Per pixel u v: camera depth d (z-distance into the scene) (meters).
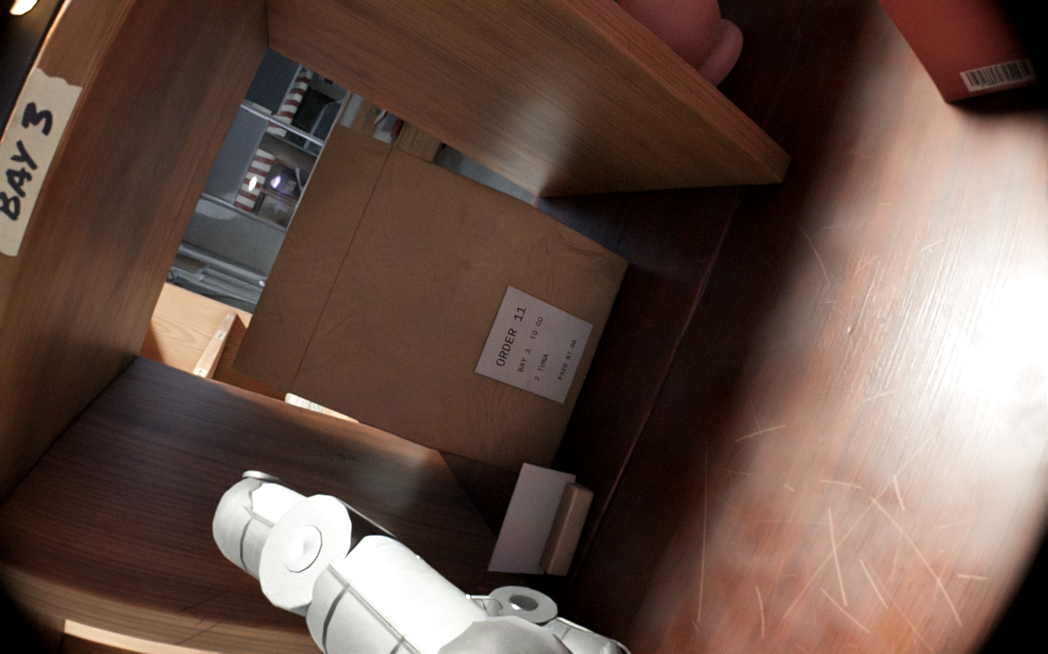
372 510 0.346
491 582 0.319
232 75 0.337
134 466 0.264
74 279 0.199
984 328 0.170
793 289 0.250
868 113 0.244
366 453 0.442
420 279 0.317
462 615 0.103
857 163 0.242
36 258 0.153
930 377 0.181
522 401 0.341
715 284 0.297
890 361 0.197
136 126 0.200
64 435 0.255
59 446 0.244
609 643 0.155
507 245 0.323
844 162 0.248
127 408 0.321
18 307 0.151
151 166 0.246
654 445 0.291
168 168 0.281
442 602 0.106
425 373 0.315
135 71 0.172
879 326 0.206
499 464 0.339
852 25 0.270
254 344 0.307
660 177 0.349
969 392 0.167
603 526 0.301
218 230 5.176
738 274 0.285
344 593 0.110
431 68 0.330
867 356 0.207
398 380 0.313
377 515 0.342
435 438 0.315
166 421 0.332
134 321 0.354
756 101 0.320
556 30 0.228
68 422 0.264
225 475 0.303
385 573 0.113
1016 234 0.168
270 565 0.123
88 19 0.138
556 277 0.342
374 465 0.424
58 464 0.230
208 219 5.117
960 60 0.182
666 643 0.235
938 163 0.205
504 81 0.305
